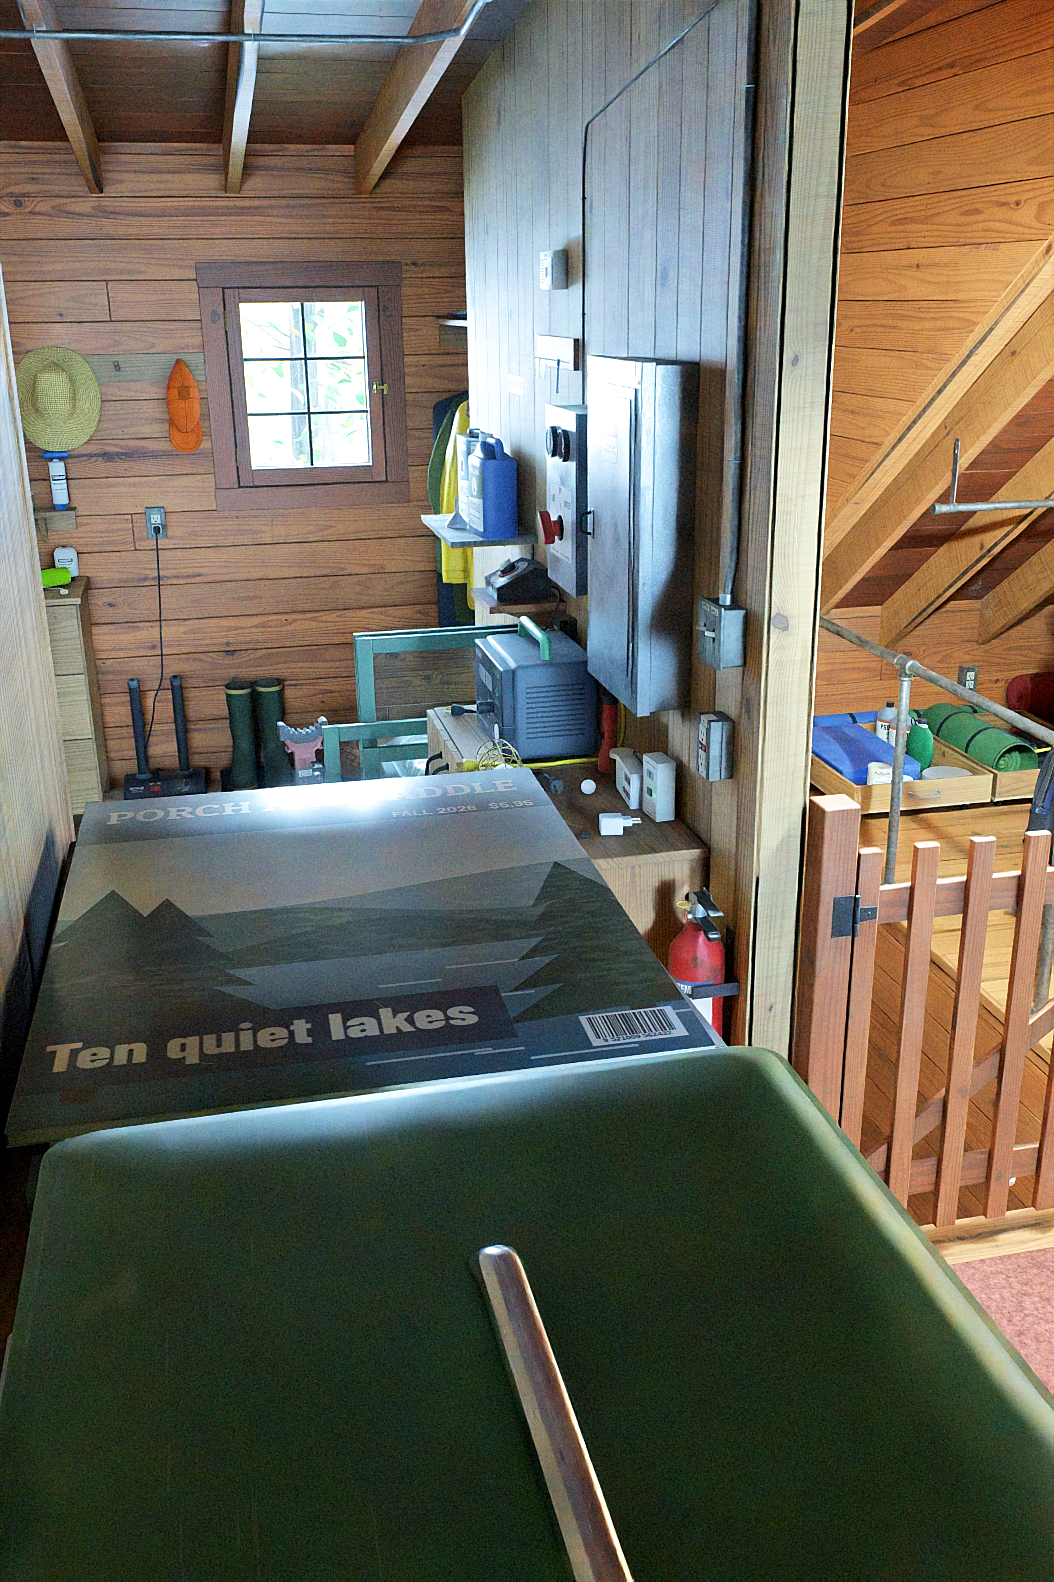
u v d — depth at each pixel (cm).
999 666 612.8
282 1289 24.0
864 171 417.8
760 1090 29.9
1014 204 344.5
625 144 287.9
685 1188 26.6
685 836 279.5
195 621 546.7
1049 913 364.9
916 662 427.4
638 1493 19.9
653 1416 21.2
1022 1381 22.1
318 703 568.6
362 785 65.2
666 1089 29.9
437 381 538.1
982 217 358.7
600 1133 28.4
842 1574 18.6
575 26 315.1
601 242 310.3
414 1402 21.5
